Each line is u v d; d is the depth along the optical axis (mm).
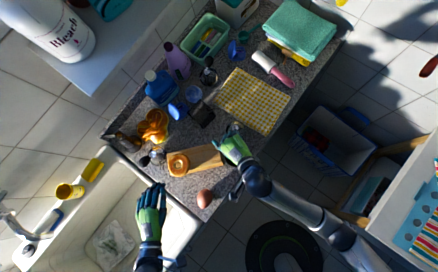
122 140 893
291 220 1691
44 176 857
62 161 884
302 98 1676
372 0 777
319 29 891
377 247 1443
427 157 1006
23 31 429
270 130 944
